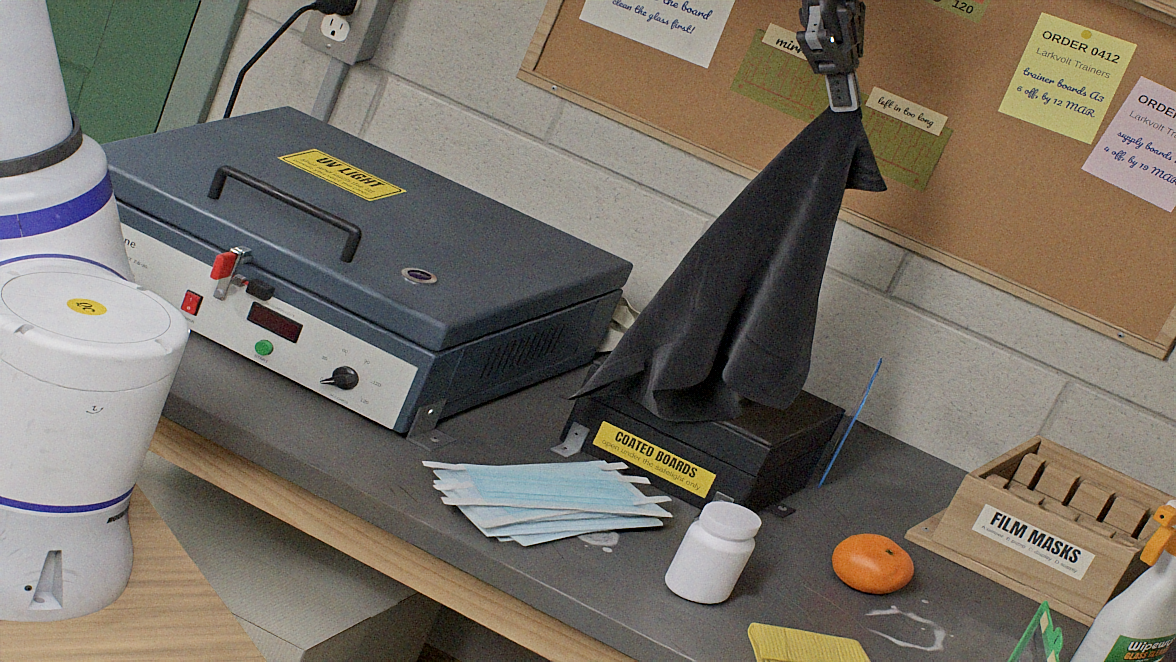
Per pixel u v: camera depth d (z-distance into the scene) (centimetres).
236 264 252.4
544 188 295.1
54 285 217.4
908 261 276.7
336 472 243.0
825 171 235.3
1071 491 265.8
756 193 238.0
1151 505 265.2
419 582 245.7
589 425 258.6
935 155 270.5
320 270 250.6
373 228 262.0
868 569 246.4
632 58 284.1
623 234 292.0
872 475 272.7
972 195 270.1
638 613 234.2
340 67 301.8
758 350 241.1
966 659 242.4
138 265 260.6
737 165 281.3
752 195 238.2
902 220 274.5
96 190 225.7
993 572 257.8
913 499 270.1
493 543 238.7
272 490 250.9
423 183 276.3
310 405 253.8
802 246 237.2
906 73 269.8
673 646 230.6
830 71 230.0
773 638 234.0
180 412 248.8
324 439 248.3
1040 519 253.9
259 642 274.9
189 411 248.2
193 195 257.6
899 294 278.3
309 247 253.7
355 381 251.2
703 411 250.6
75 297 216.5
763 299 240.8
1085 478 267.8
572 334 269.5
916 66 269.1
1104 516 268.0
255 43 308.1
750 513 237.9
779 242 240.5
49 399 210.8
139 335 213.3
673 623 234.2
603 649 238.0
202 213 255.3
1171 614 241.0
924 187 272.4
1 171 220.6
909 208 273.8
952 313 276.0
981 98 266.8
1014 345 273.7
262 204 260.1
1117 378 269.4
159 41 314.8
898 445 281.2
